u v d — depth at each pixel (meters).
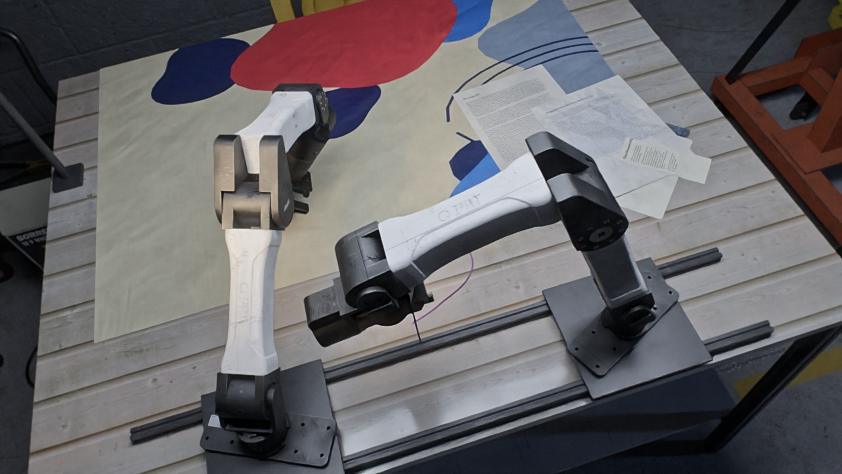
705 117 1.264
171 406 1.019
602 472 1.683
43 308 1.151
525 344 1.023
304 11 1.998
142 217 1.251
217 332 1.089
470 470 1.497
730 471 1.655
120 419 1.014
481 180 1.224
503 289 1.084
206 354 1.066
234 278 0.847
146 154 1.351
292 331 1.076
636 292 0.843
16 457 1.859
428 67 1.425
